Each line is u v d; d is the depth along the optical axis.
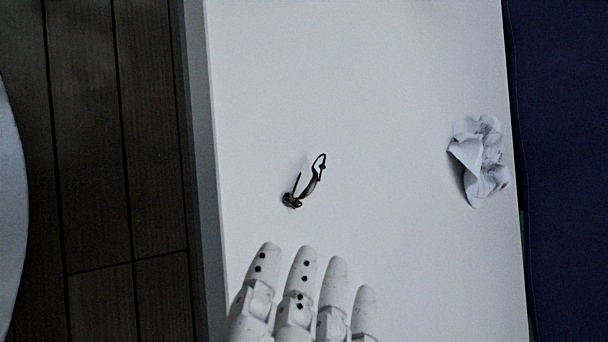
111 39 0.951
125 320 0.934
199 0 0.263
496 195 0.560
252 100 0.281
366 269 0.355
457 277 0.468
